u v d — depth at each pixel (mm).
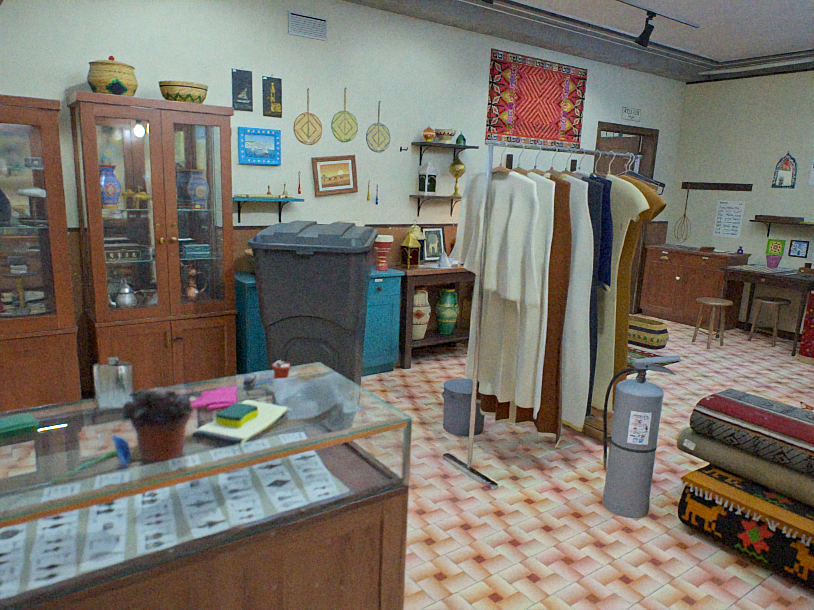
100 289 3271
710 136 6621
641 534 2567
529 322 2808
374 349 4417
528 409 3063
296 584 1458
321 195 4362
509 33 4915
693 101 6742
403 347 4643
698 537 2562
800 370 5084
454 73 4877
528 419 3074
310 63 4146
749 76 6214
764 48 5728
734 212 6482
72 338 3179
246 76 3898
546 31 5070
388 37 4460
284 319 3232
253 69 3927
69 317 3151
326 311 3193
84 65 3374
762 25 4954
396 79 4571
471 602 2107
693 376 4797
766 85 6105
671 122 6767
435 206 5034
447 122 4934
